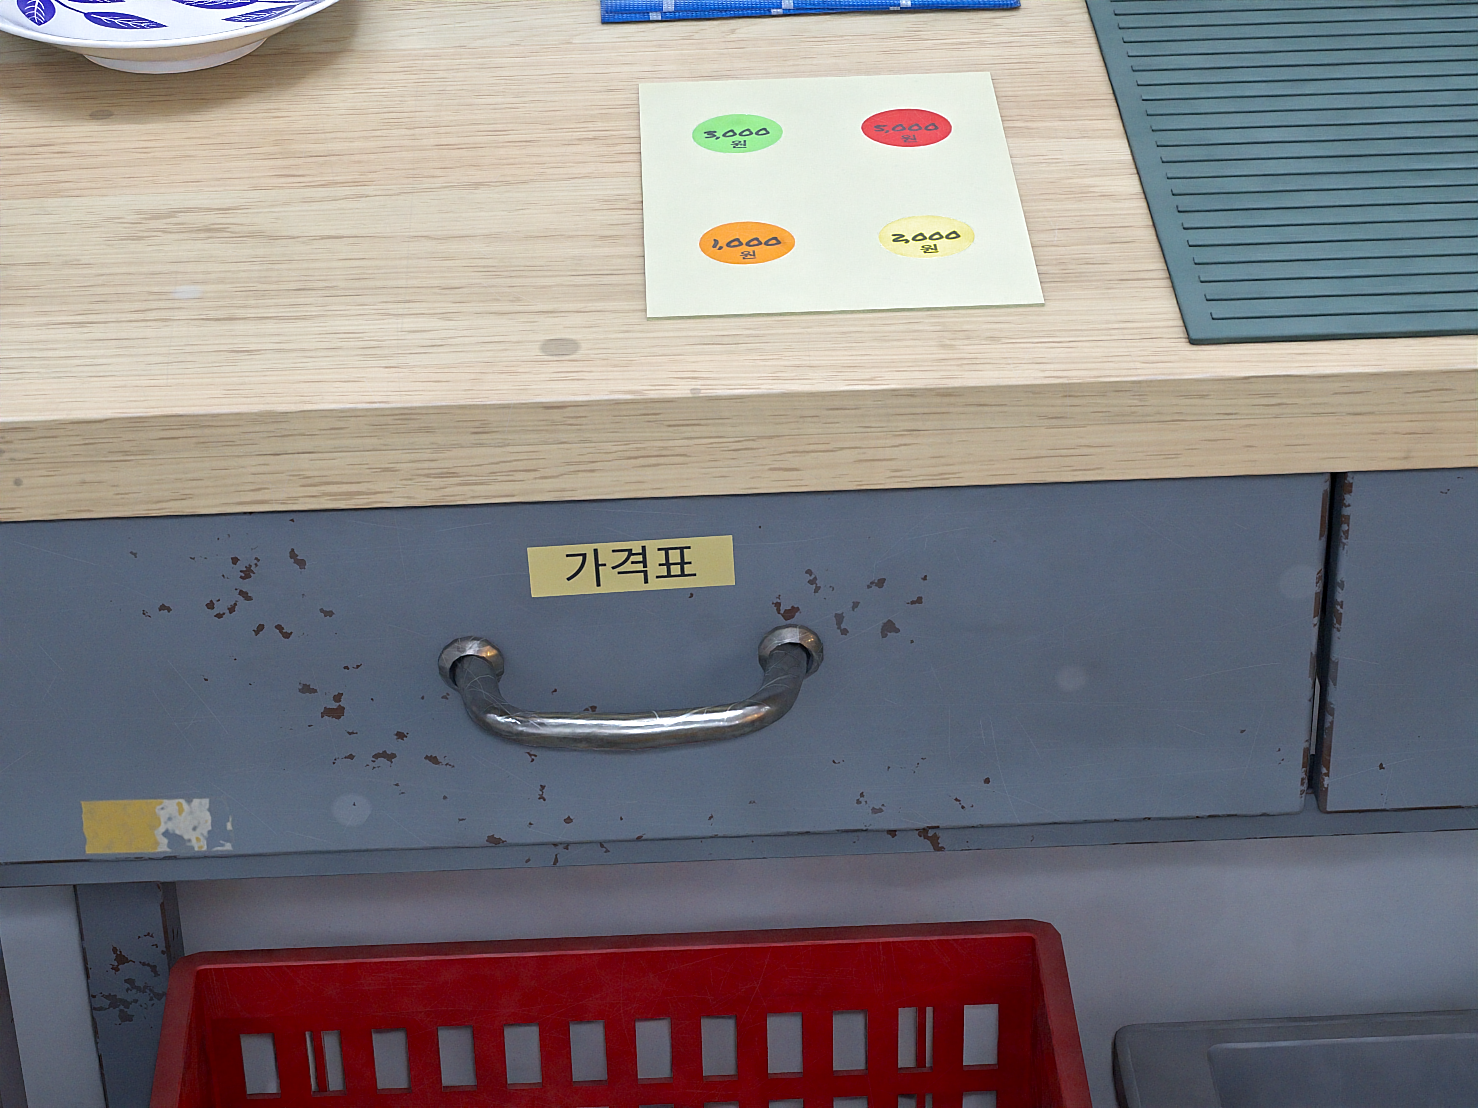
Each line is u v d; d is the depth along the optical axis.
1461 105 1.198
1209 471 1.068
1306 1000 1.776
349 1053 1.642
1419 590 1.129
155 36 1.252
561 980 1.625
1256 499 1.109
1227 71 1.225
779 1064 1.784
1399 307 1.075
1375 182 1.148
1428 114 1.193
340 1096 1.656
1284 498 1.109
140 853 1.162
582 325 1.084
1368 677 1.145
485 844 1.166
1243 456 1.066
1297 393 1.055
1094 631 1.132
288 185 1.170
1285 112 1.196
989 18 1.274
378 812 1.157
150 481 1.055
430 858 1.190
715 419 1.052
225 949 1.732
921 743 1.152
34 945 1.727
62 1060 1.764
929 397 1.051
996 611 1.126
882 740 1.150
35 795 1.148
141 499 1.058
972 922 1.630
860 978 1.631
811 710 1.143
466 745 1.145
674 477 1.061
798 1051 1.780
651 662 1.131
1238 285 1.092
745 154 1.180
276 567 1.107
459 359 1.067
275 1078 1.776
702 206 1.148
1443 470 1.106
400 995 1.626
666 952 1.619
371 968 1.617
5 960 1.731
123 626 1.116
